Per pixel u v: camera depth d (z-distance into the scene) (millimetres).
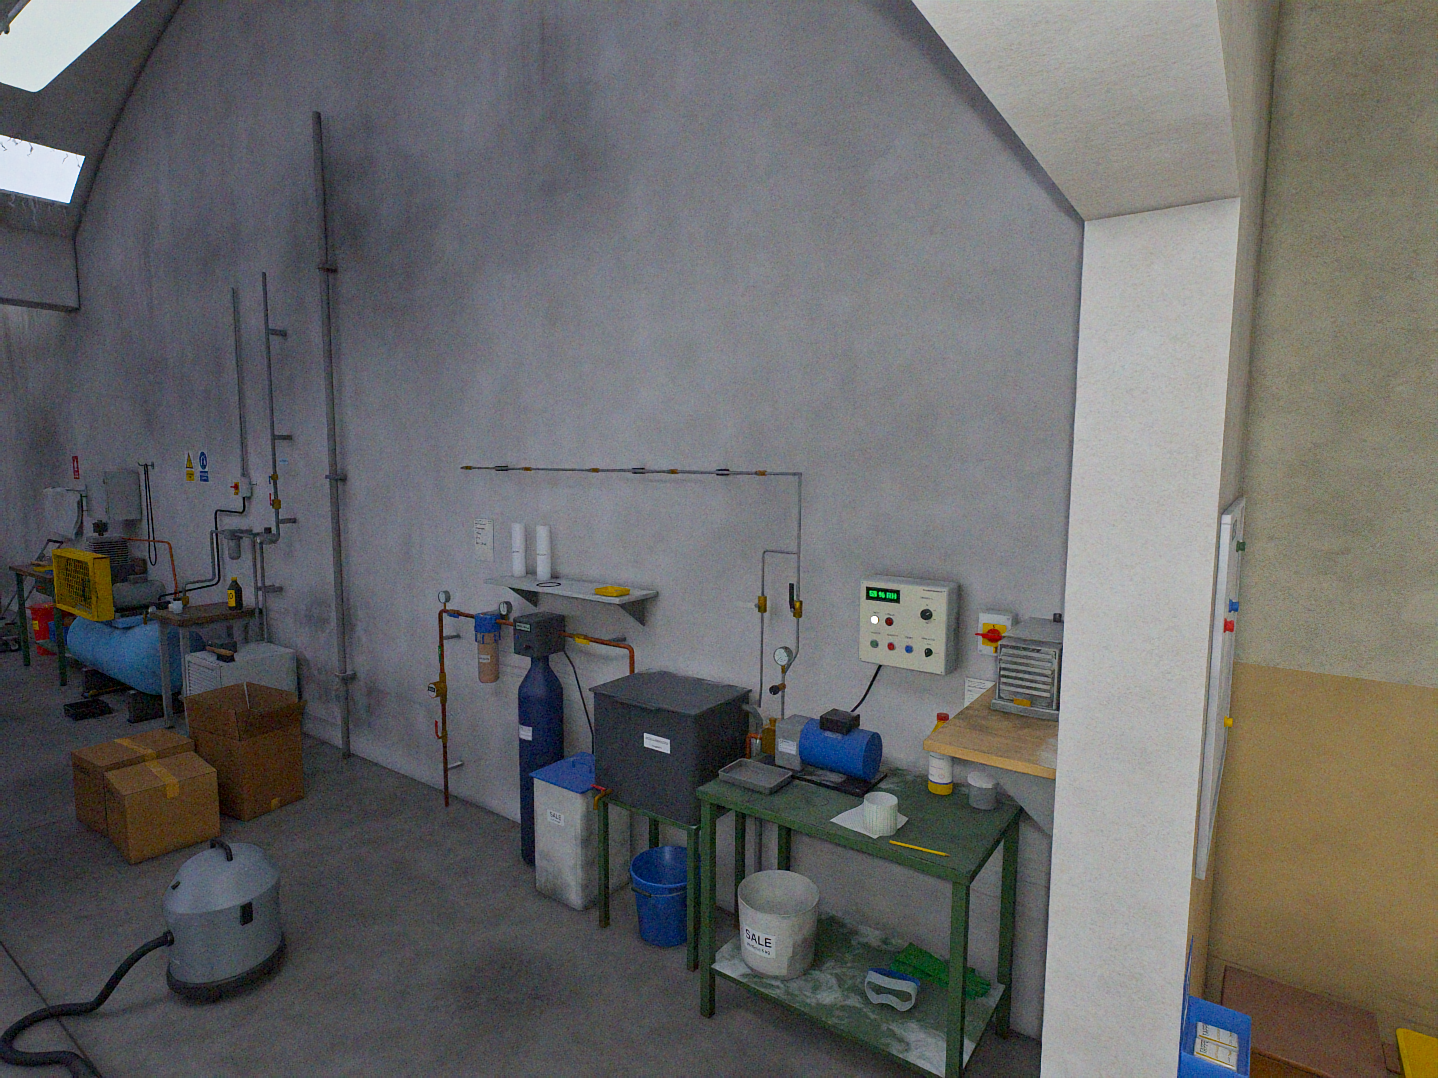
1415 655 1841
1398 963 1906
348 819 3900
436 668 4184
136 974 2727
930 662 2421
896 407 2544
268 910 2683
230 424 5383
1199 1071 1194
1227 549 1201
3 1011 2542
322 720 4965
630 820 3418
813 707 2823
